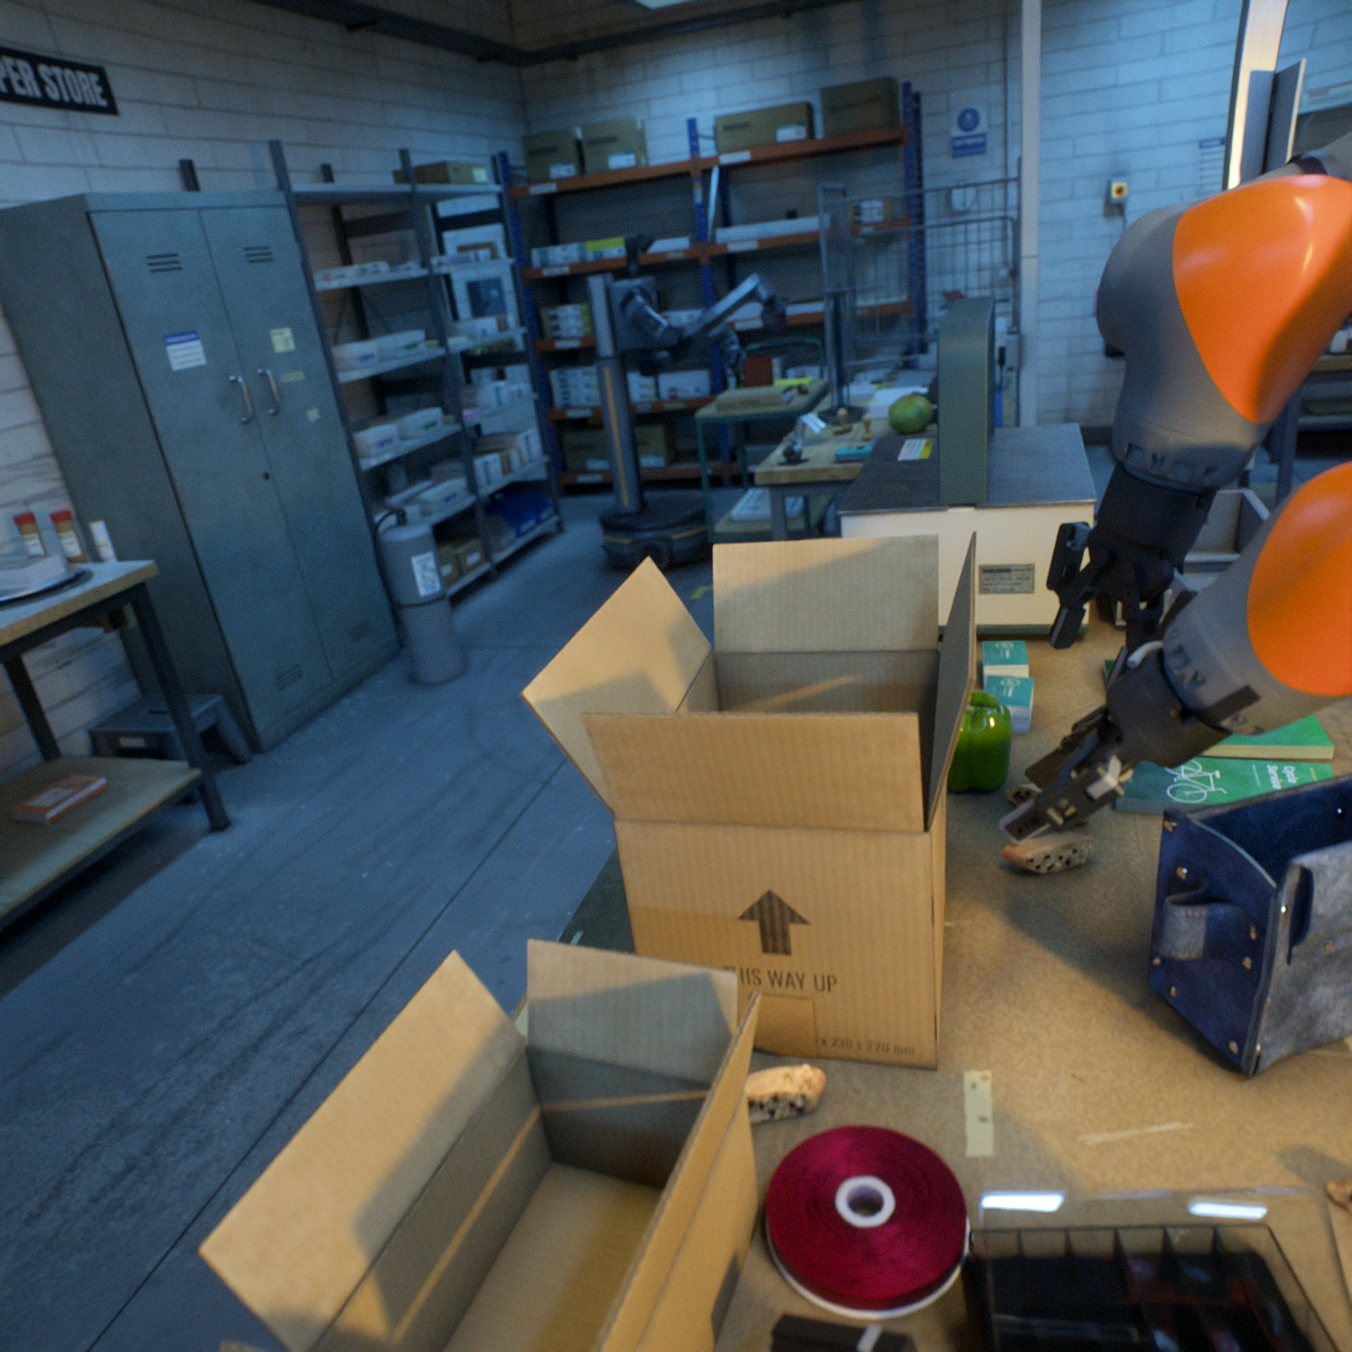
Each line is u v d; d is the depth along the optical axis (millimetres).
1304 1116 675
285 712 3678
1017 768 1140
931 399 3136
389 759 3396
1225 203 640
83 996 2407
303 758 3490
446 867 2731
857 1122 722
